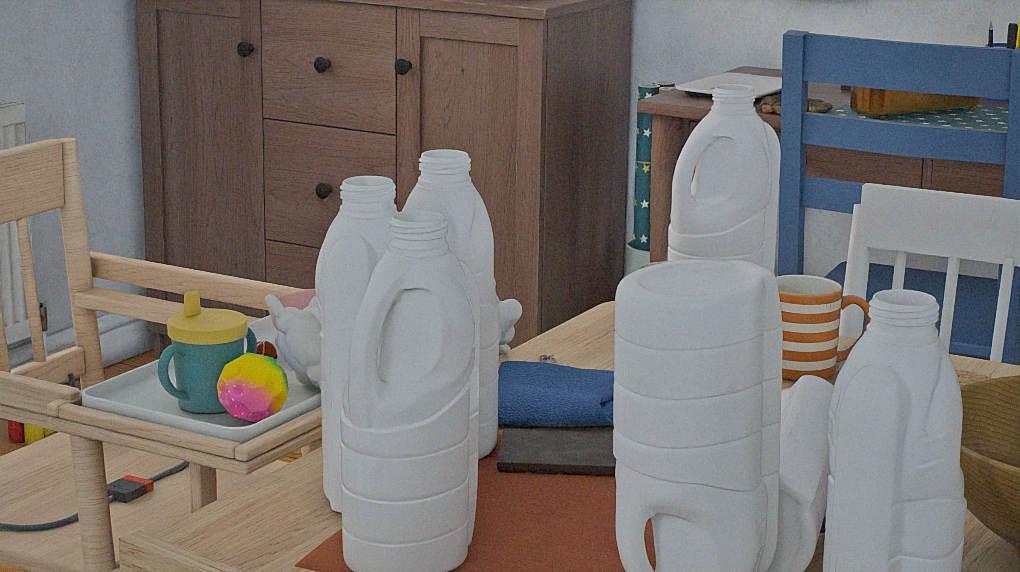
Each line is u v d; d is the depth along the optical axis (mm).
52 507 2156
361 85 4025
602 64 4025
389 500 1505
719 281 1351
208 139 4271
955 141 3076
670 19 4089
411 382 1494
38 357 2334
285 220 4204
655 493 1348
